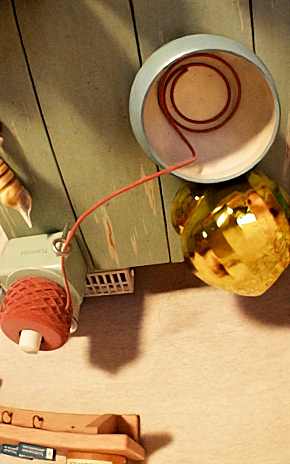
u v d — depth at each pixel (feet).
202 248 0.910
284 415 1.170
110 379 1.520
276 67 0.873
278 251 0.842
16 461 1.135
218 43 0.622
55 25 0.782
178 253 1.447
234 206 0.852
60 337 1.059
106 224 1.326
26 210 1.194
